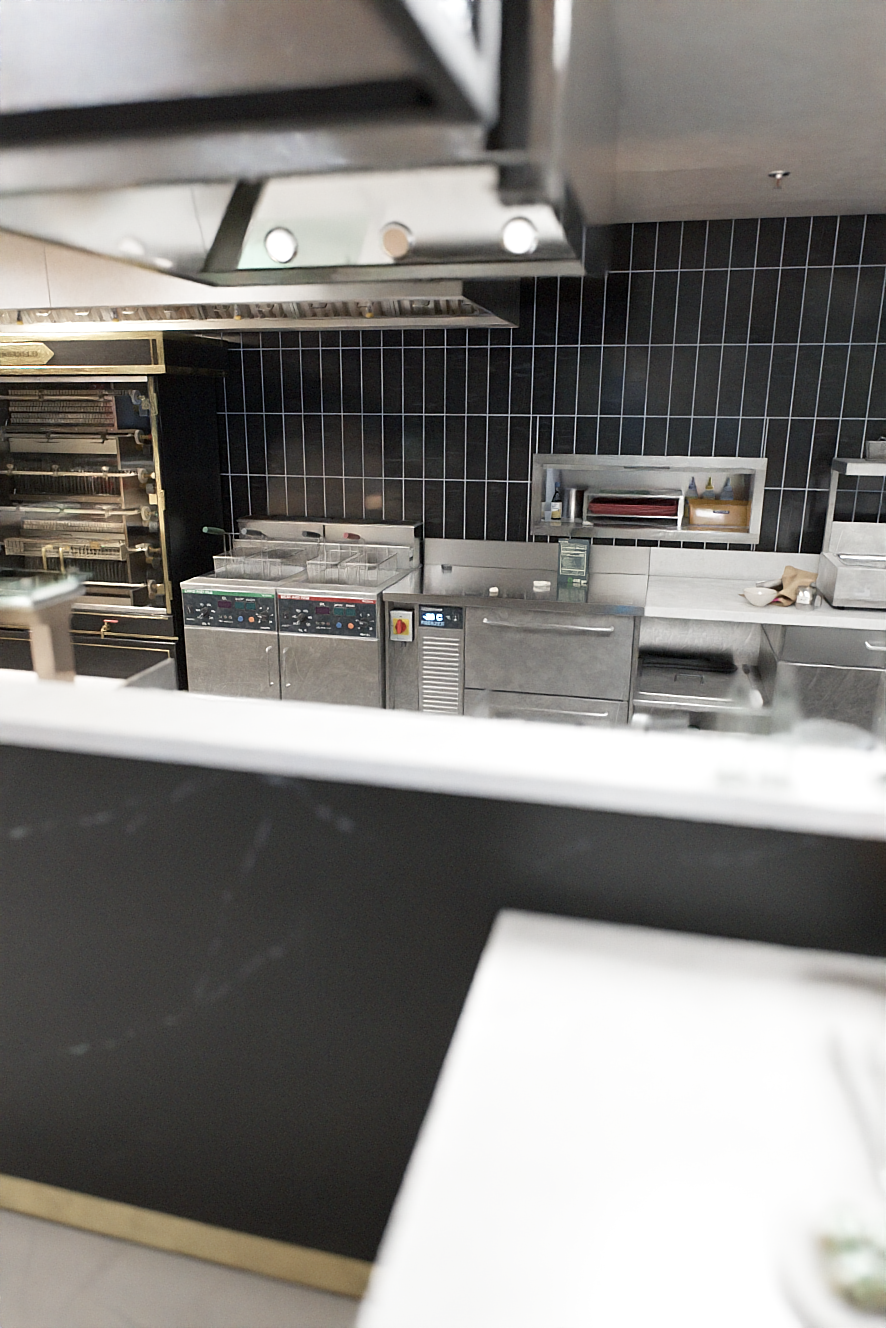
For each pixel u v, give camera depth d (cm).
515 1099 100.5
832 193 322.7
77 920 160.2
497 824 134.3
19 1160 182.4
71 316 435.9
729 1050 108.3
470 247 246.4
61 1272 175.0
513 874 136.0
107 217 217.2
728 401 388.4
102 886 156.5
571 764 131.3
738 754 135.4
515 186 128.4
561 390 404.1
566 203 155.5
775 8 173.2
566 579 397.7
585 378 400.1
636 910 132.7
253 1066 159.6
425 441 425.5
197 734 142.4
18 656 445.5
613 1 171.0
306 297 301.5
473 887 138.4
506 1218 85.6
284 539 438.8
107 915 158.1
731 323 379.6
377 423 428.7
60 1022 168.4
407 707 400.5
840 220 359.5
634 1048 108.6
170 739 141.9
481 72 104.5
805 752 136.3
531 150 125.8
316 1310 168.1
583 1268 80.6
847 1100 100.4
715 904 129.4
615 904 133.3
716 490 457.1
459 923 140.8
